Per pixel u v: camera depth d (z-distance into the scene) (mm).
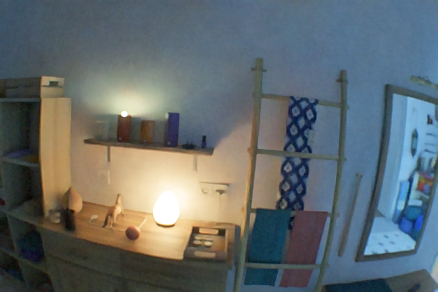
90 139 1568
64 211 1302
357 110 1524
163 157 1668
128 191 1720
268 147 1605
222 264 1197
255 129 1490
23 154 1527
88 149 1709
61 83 1562
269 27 1510
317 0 1454
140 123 1552
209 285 1237
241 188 1651
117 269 1275
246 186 1497
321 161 1586
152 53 1592
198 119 1620
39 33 1638
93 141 1540
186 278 1243
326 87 1526
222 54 1558
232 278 1740
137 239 1349
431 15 1334
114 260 1268
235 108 1593
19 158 1462
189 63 1581
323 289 1623
